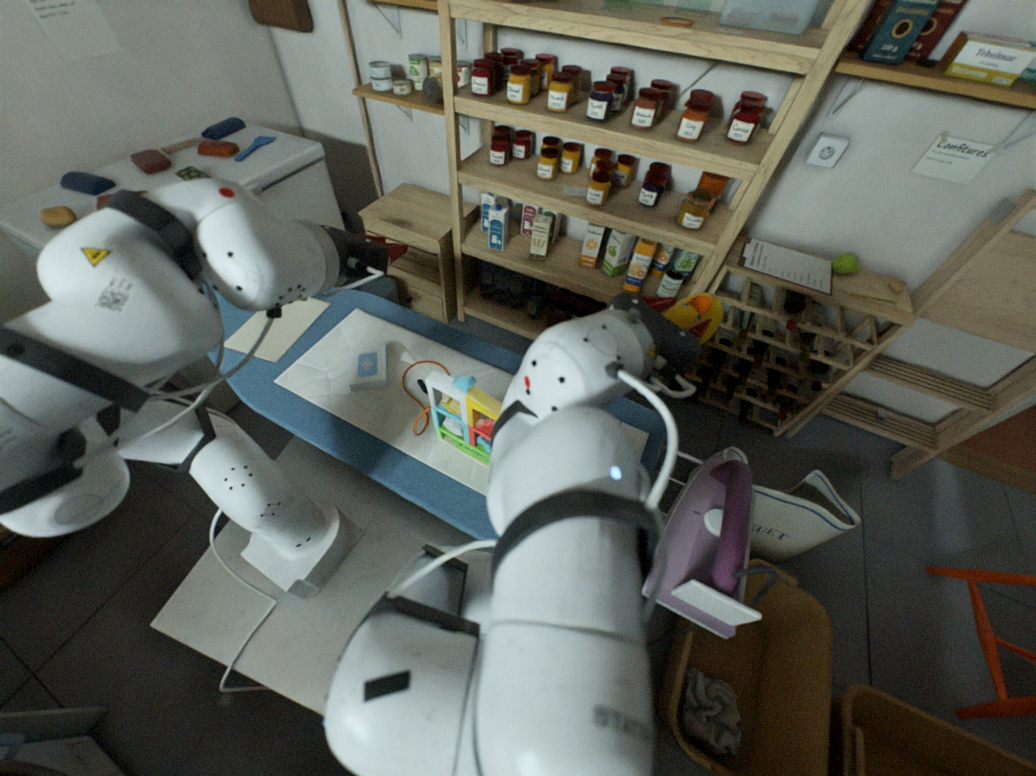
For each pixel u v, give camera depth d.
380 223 1.863
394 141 1.985
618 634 0.168
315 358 0.812
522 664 0.161
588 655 0.159
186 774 1.069
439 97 1.500
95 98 1.439
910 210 1.232
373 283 2.042
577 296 2.065
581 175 1.572
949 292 1.242
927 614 1.368
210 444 0.496
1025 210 1.038
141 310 0.280
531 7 1.077
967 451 1.786
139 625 1.282
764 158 1.063
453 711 0.210
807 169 1.287
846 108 1.144
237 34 1.760
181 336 0.298
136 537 1.454
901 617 1.360
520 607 0.178
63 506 0.291
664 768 1.108
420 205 1.951
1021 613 1.374
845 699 1.021
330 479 0.766
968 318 1.256
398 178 2.141
